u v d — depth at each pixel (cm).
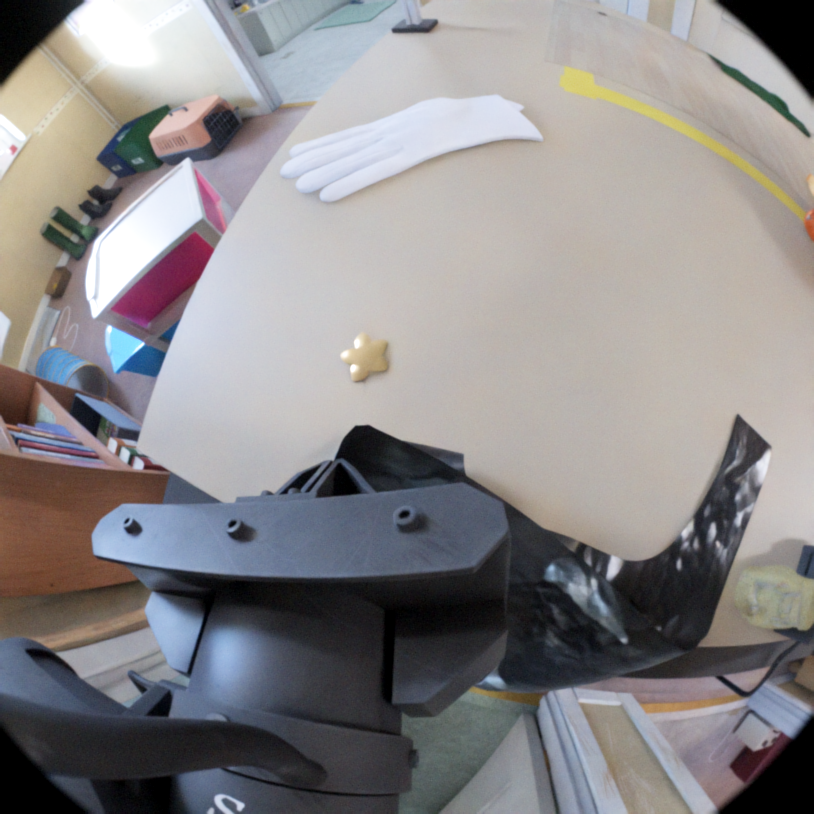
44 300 149.9
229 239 29.4
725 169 22.5
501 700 79.6
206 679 5.7
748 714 46.8
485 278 24.4
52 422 71.3
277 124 137.7
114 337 98.7
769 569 13.6
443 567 5.9
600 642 15.8
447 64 30.8
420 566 6.0
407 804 72.6
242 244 28.9
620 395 21.4
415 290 25.1
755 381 19.3
